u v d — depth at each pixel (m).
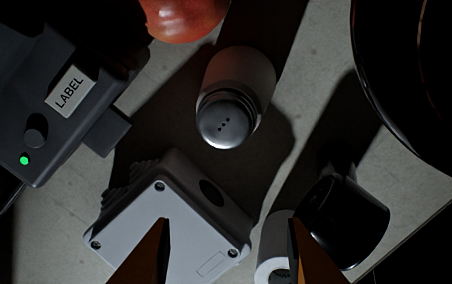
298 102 0.512
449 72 0.213
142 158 0.550
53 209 0.581
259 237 0.563
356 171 0.527
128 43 0.475
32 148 0.456
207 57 0.508
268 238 0.512
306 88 0.507
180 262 0.518
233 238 0.511
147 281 0.240
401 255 0.786
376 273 0.743
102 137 0.484
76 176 0.565
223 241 0.505
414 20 0.211
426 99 0.220
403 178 0.524
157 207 0.502
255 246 0.567
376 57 0.226
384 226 0.403
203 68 0.512
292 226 0.281
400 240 0.545
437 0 0.205
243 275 0.580
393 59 0.220
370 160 0.522
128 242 0.518
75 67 0.423
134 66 0.453
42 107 0.443
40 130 0.445
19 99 0.443
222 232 0.505
